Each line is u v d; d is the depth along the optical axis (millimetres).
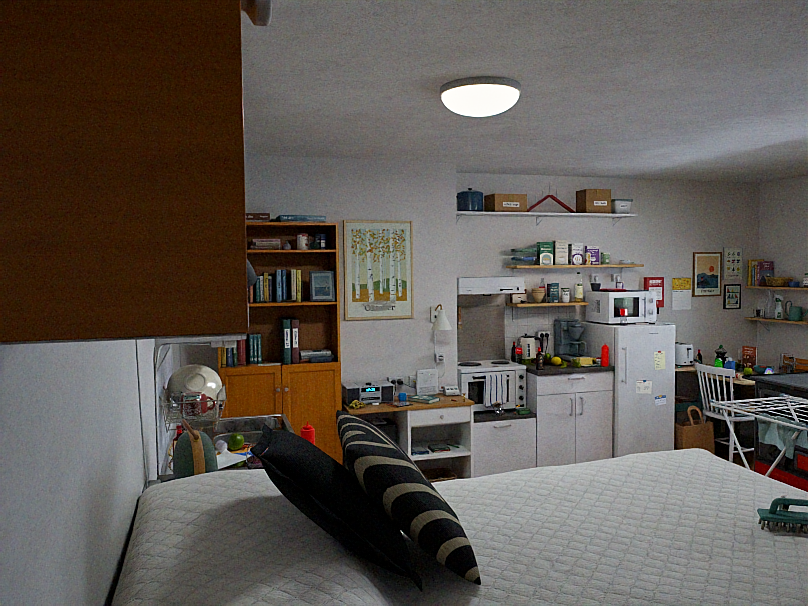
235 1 346
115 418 1521
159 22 336
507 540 1668
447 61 2506
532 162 4961
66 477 1009
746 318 6279
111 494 1434
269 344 4569
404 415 4560
